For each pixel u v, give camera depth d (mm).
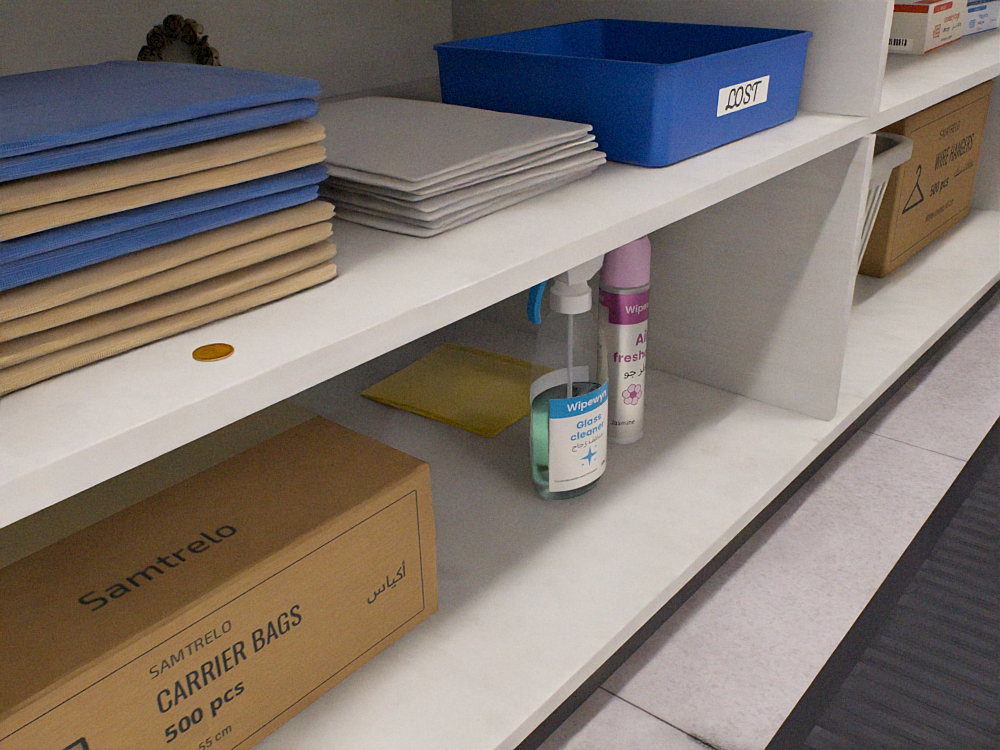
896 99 1012
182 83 509
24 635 564
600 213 652
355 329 479
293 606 658
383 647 748
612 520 907
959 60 1258
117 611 583
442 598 809
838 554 1031
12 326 414
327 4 1061
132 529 661
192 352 454
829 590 977
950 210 1662
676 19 1020
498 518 914
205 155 459
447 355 1227
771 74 851
